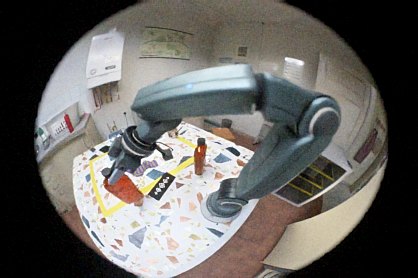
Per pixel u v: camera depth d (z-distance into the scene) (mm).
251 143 1944
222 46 1365
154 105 86
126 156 139
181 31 832
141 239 159
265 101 66
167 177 424
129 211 253
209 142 717
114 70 553
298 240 250
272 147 110
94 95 604
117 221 187
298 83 1058
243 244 498
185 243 191
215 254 402
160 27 585
